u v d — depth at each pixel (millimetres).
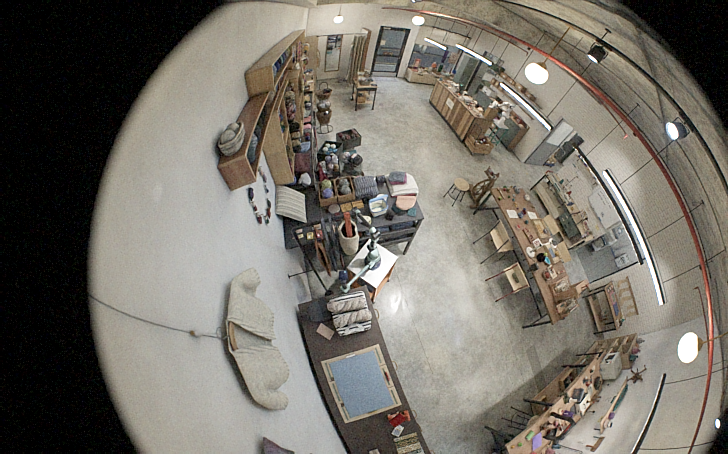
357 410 1425
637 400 1494
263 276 1048
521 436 1840
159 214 201
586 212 3933
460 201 3860
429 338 2844
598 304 4031
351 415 1395
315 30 2508
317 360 1483
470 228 3707
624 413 1500
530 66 936
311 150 2156
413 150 4057
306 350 1563
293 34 1054
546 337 3422
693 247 1421
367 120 4093
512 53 3437
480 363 2917
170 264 260
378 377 1572
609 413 1629
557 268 3049
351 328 1558
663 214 2029
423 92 5447
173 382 170
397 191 2211
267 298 1038
